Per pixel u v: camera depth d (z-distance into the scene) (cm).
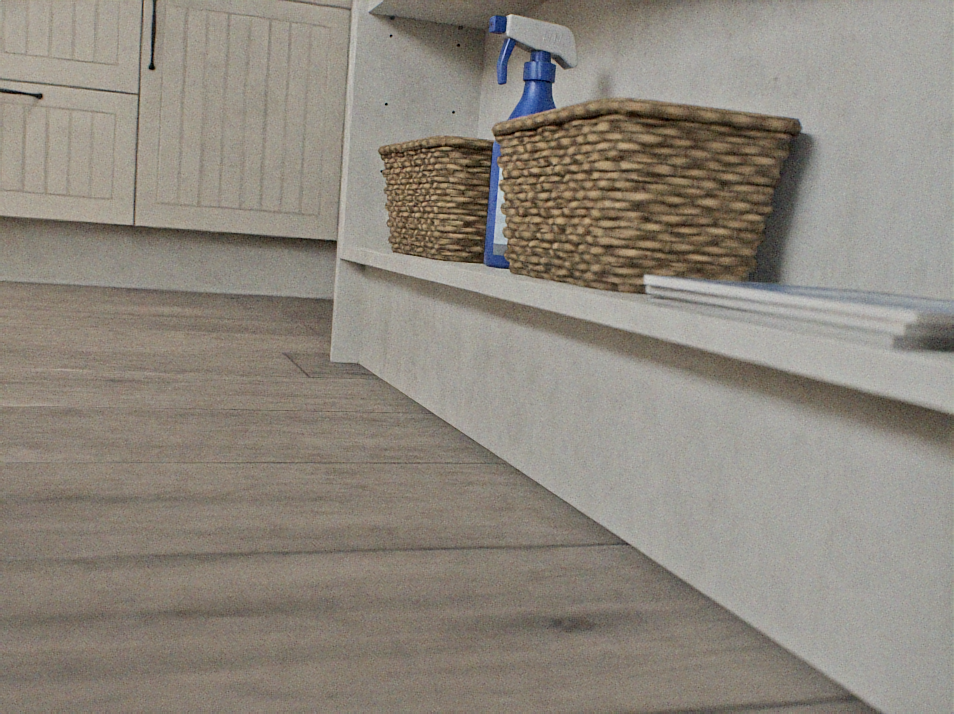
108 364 136.6
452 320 114.3
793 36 83.4
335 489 82.5
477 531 74.1
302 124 264.1
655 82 104.6
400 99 151.7
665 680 51.2
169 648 50.3
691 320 59.6
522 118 91.4
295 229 267.1
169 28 251.0
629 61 110.2
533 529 75.7
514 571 65.9
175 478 81.9
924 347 47.1
